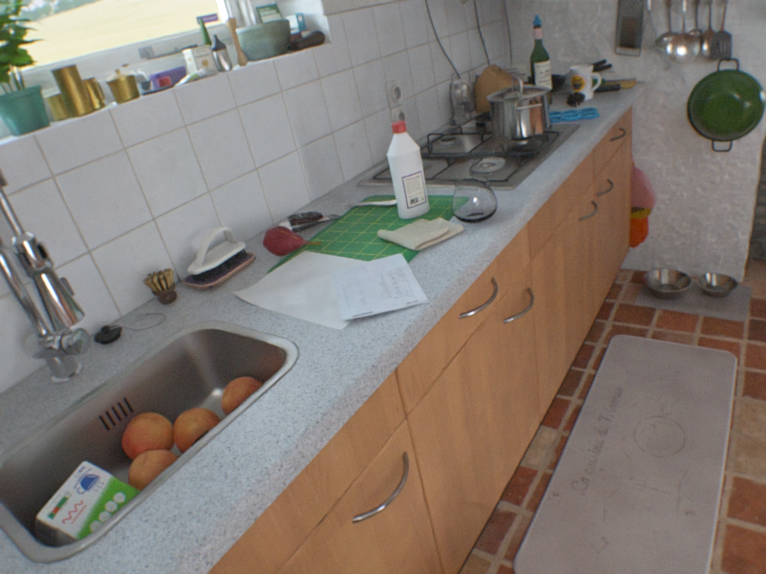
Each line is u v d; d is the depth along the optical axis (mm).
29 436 757
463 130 1837
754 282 2248
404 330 823
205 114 1152
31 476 751
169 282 1049
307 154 1430
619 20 2002
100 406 833
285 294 1006
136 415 887
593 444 1663
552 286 1502
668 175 2229
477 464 1227
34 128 903
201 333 958
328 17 1415
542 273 1412
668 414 1703
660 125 2145
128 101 1028
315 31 1411
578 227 1643
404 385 899
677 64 1989
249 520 590
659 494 1453
